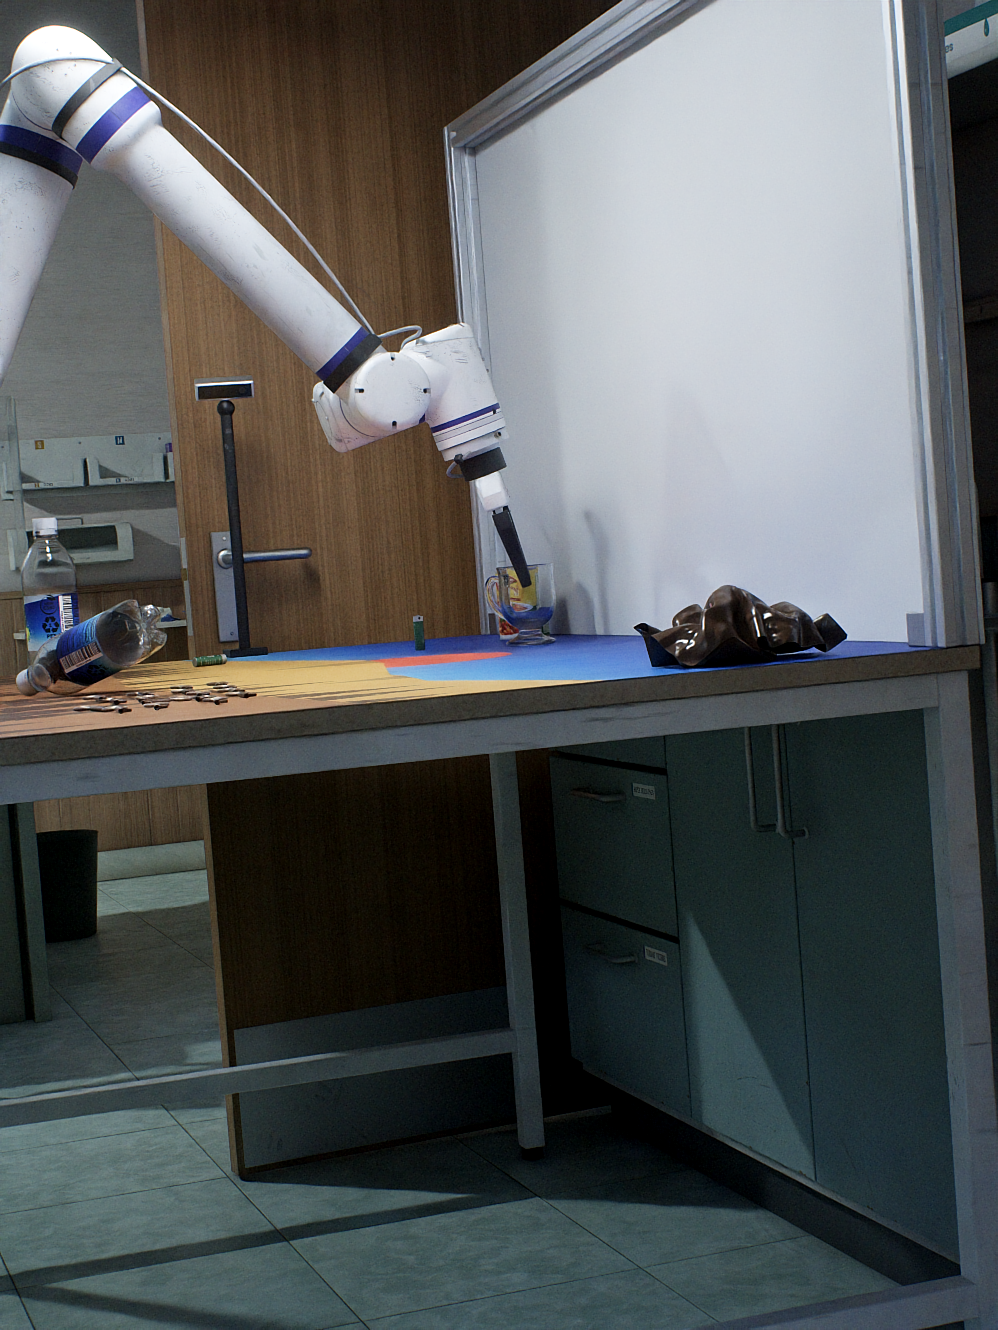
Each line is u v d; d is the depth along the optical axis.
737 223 2.669
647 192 2.921
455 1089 3.791
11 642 7.370
